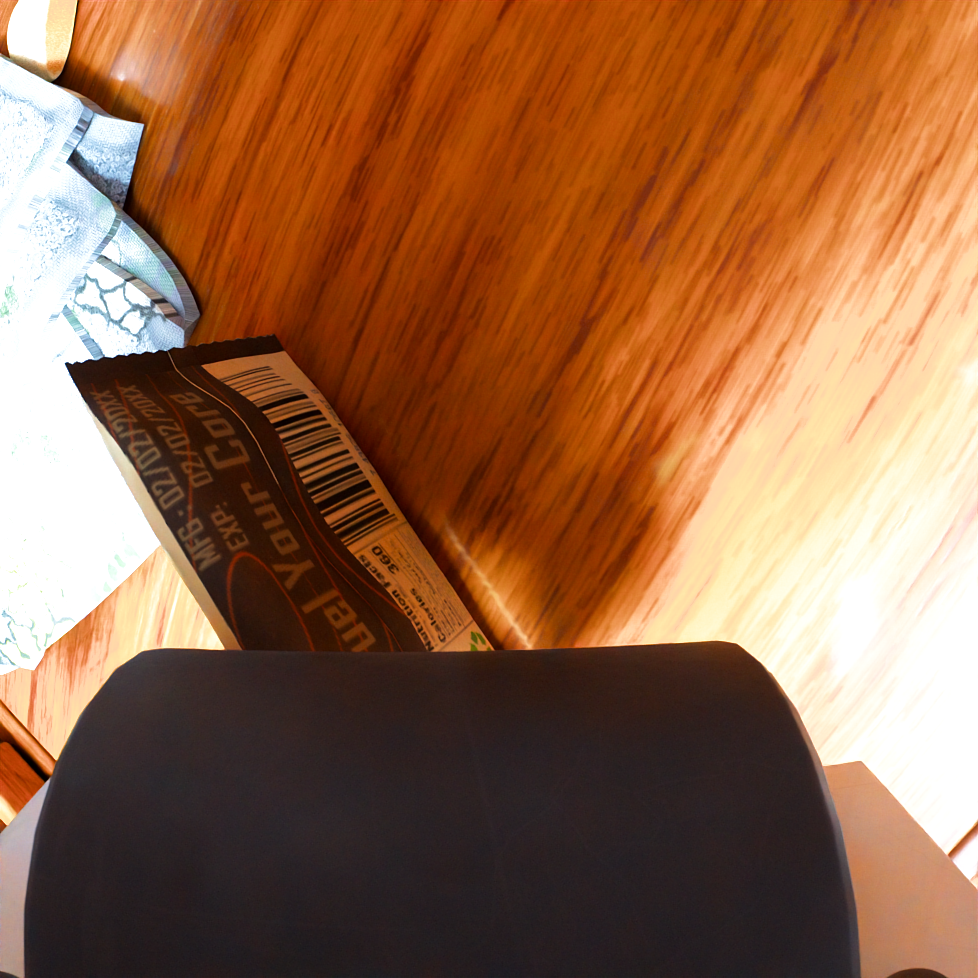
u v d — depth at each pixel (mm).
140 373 138
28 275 176
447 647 152
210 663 52
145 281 184
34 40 176
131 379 135
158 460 124
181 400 138
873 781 73
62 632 212
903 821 65
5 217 171
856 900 55
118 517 202
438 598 159
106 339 187
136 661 52
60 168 171
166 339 179
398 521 164
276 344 177
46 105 170
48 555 208
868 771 75
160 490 124
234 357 162
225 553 125
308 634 127
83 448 194
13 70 171
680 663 52
